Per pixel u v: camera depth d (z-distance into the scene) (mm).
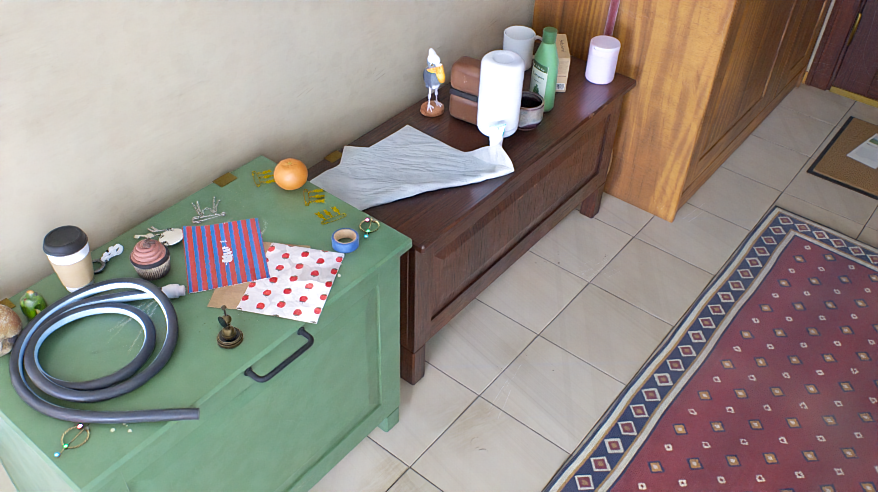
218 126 1580
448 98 2017
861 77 2932
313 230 1462
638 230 2372
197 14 1424
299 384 1416
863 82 2936
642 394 1895
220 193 1535
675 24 2070
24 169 1291
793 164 2653
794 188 2552
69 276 1285
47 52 1235
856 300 2166
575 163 2104
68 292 1325
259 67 1598
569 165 2077
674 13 2057
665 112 2220
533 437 1808
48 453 1094
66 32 1245
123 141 1417
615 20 2164
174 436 1197
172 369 1210
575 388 1917
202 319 1288
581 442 1805
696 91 2128
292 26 1620
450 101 1915
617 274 2223
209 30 1460
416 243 1599
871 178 2587
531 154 1842
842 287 2202
